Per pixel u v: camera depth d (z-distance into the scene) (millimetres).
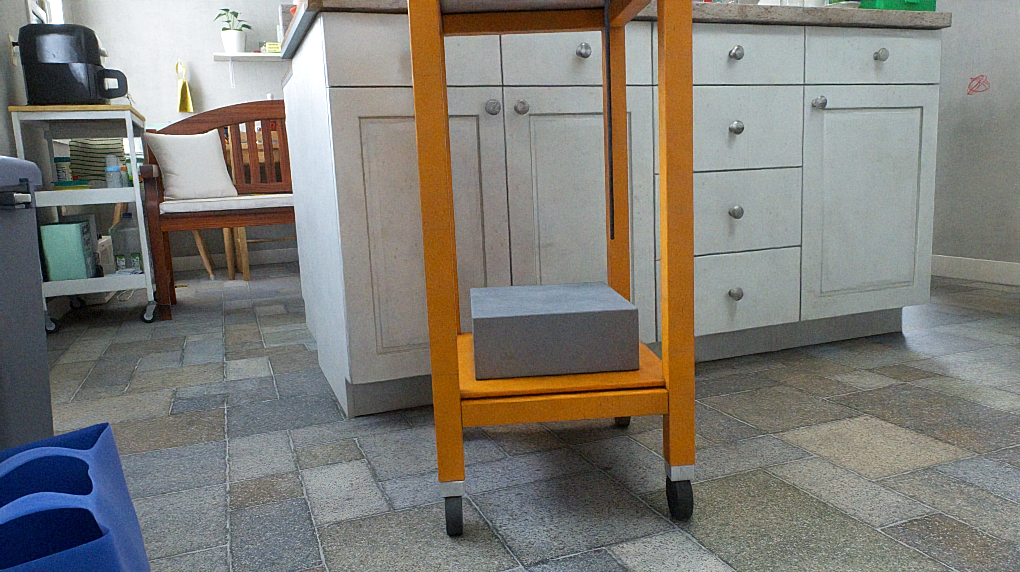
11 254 1039
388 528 1170
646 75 1765
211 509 1268
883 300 2130
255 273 4504
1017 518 1110
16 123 2768
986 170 3042
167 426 1716
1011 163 2943
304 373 2129
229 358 2353
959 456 1344
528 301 1283
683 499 1126
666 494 1193
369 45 1530
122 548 670
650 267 1839
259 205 3145
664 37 1033
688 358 1106
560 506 1219
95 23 4480
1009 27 2897
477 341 1168
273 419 1731
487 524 1168
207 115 3473
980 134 3050
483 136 1642
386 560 1073
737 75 1855
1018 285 2953
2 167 977
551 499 1246
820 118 1964
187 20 4653
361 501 1272
